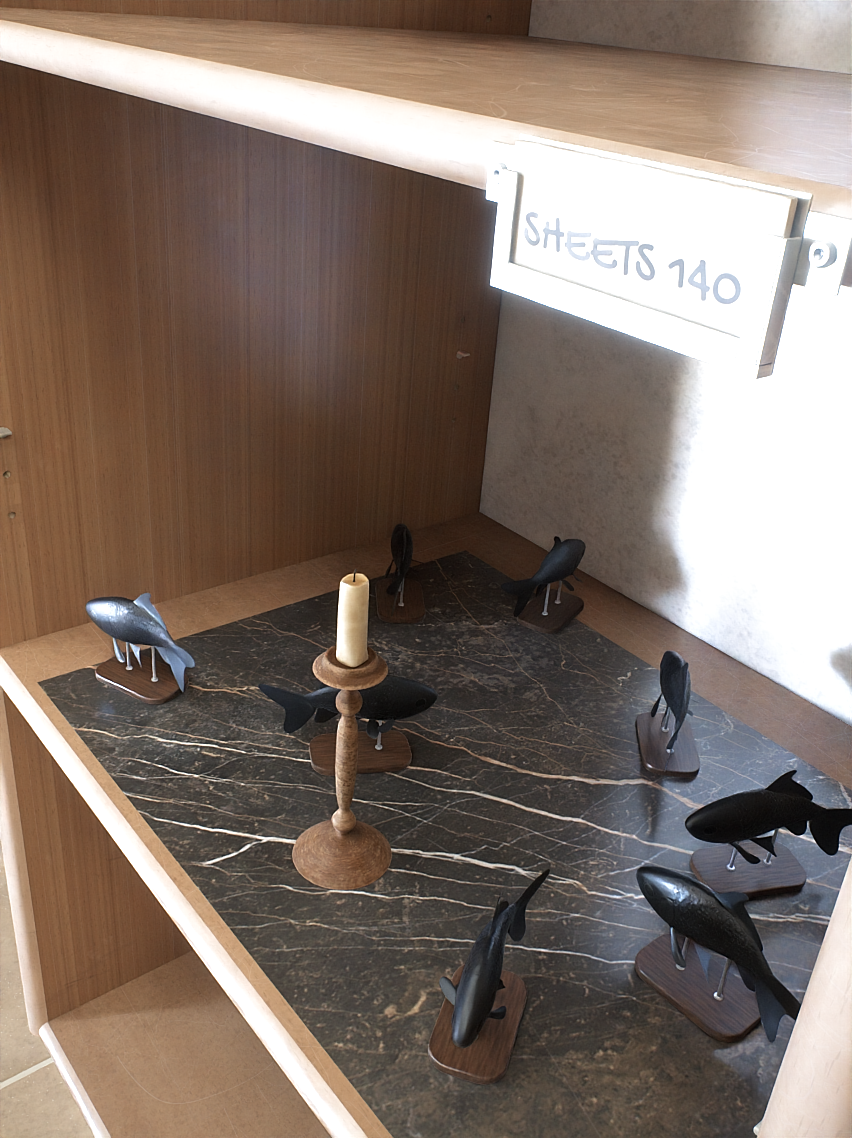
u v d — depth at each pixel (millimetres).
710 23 762
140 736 737
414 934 600
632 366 895
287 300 853
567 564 899
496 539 1044
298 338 874
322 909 611
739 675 861
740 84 492
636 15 809
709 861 661
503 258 267
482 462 1071
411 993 565
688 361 849
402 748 737
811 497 791
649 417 894
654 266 233
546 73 459
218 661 824
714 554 875
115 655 780
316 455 935
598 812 702
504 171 259
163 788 692
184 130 745
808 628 821
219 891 618
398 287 916
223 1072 978
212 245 793
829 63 702
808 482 790
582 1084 525
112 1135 918
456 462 1048
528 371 994
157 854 641
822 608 807
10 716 850
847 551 779
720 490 855
